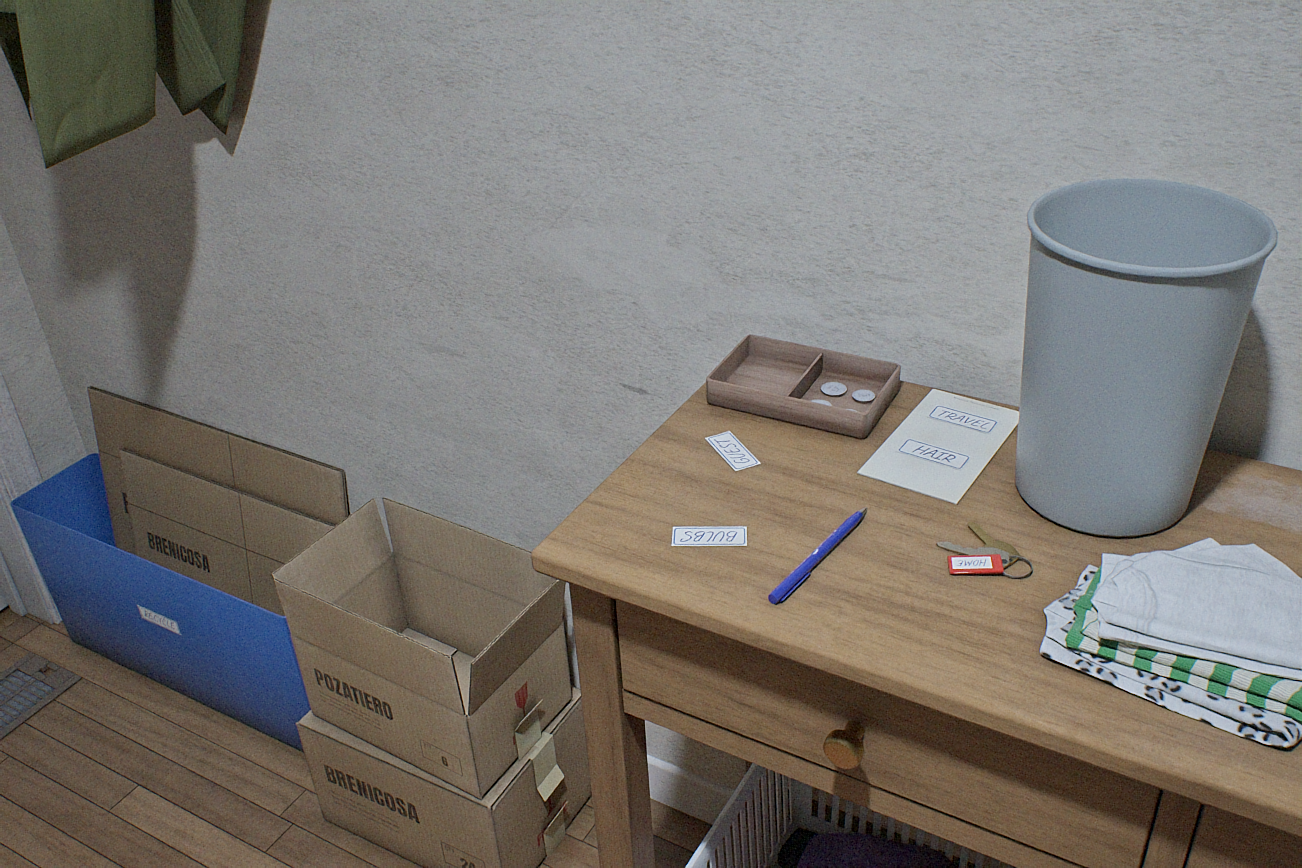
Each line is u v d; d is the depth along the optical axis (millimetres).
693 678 985
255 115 1494
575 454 1501
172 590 1818
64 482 2044
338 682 1576
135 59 1303
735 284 1252
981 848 915
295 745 1875
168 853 1727
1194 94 942
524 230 1363
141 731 1932
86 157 1714
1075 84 983
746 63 1123
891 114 1075
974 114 1038
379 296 1542
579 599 1004
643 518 1004
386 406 1645
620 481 1051
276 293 1646
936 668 841
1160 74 947
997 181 1056
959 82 1031
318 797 1736
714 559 954
